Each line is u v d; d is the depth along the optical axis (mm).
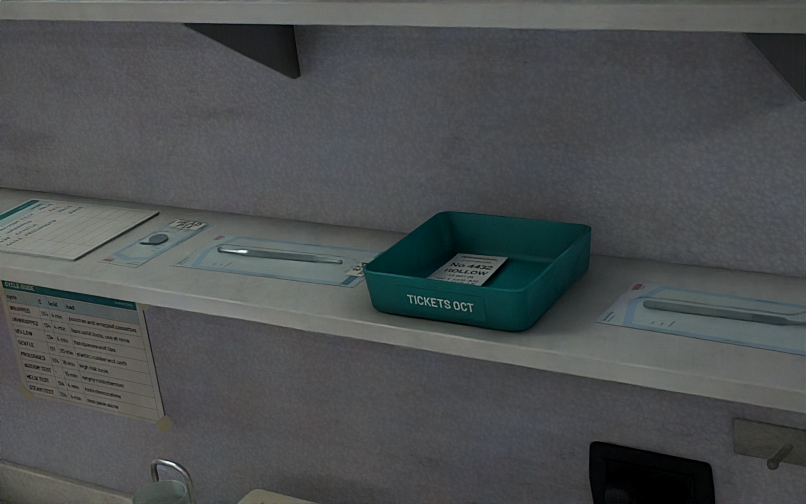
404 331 1194
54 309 1782
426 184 1380
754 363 1056
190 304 1329
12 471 1958
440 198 1378
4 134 1703
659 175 1235
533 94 1273
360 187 1428
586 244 1239
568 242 1269
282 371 1600
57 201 1645
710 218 1224
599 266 1271
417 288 1187
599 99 1238
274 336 1584
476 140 1327
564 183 1292
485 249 1321
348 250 1384
